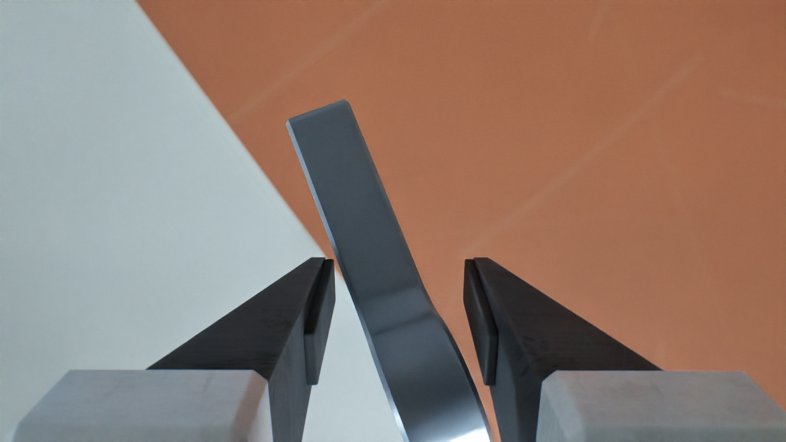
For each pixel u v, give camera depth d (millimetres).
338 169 124
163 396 57
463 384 98
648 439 52
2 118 206
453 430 98
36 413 55
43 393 222
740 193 226
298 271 112
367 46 209
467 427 98
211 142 211
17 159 208
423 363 100
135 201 213
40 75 205
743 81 219
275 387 71
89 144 209
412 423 97
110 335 220
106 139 209
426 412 97
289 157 214
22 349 219
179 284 218
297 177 215
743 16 216
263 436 60
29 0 201
